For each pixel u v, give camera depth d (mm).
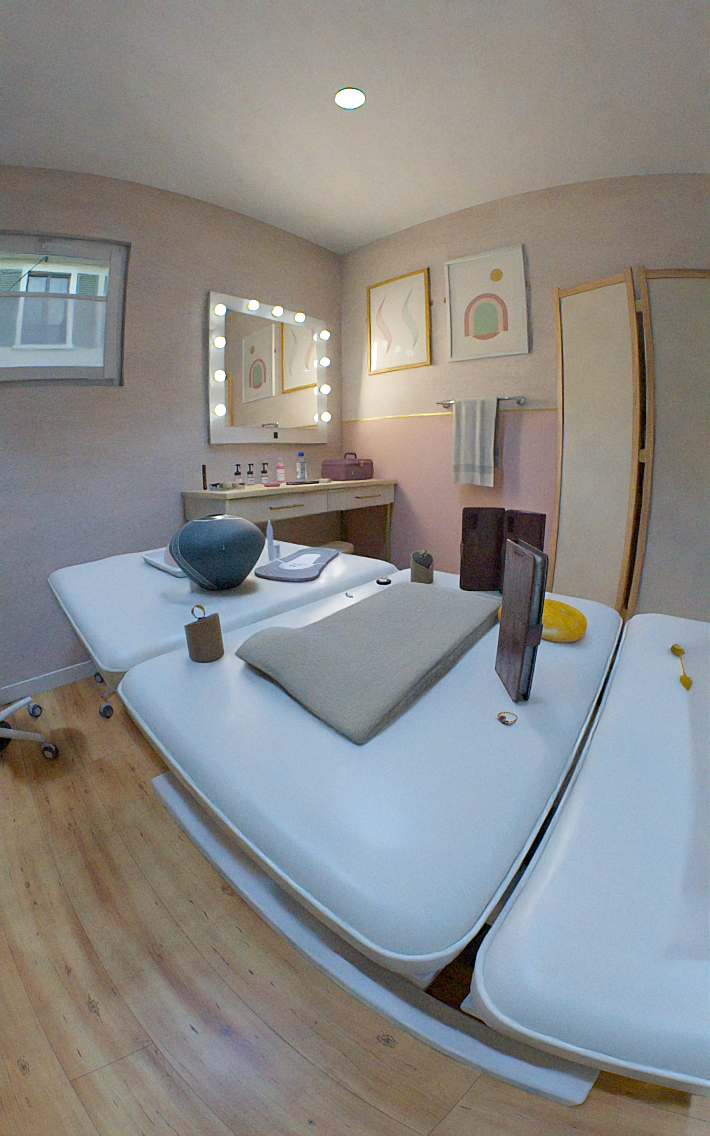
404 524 2337
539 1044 102
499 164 1226
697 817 199
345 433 2501
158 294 1469
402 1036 367
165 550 981
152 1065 249
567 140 963
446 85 782
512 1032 113
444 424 2035
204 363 1728
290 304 2028
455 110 916
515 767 295
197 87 716
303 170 1334
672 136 705
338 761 312
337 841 233
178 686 421
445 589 693
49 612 1363
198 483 1829
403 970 170
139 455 1581
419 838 232
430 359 1992
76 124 696
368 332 2203
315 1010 420
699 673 390
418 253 1882
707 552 1181
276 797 272
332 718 357
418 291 1935
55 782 893
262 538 781
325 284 2186
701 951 102
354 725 346
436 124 1012
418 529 2279
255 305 1771
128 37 387
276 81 758
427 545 2259
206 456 1837
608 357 1326
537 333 1604
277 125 1008
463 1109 210
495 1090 235
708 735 282
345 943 509
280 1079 275
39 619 1331
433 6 414
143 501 1632
